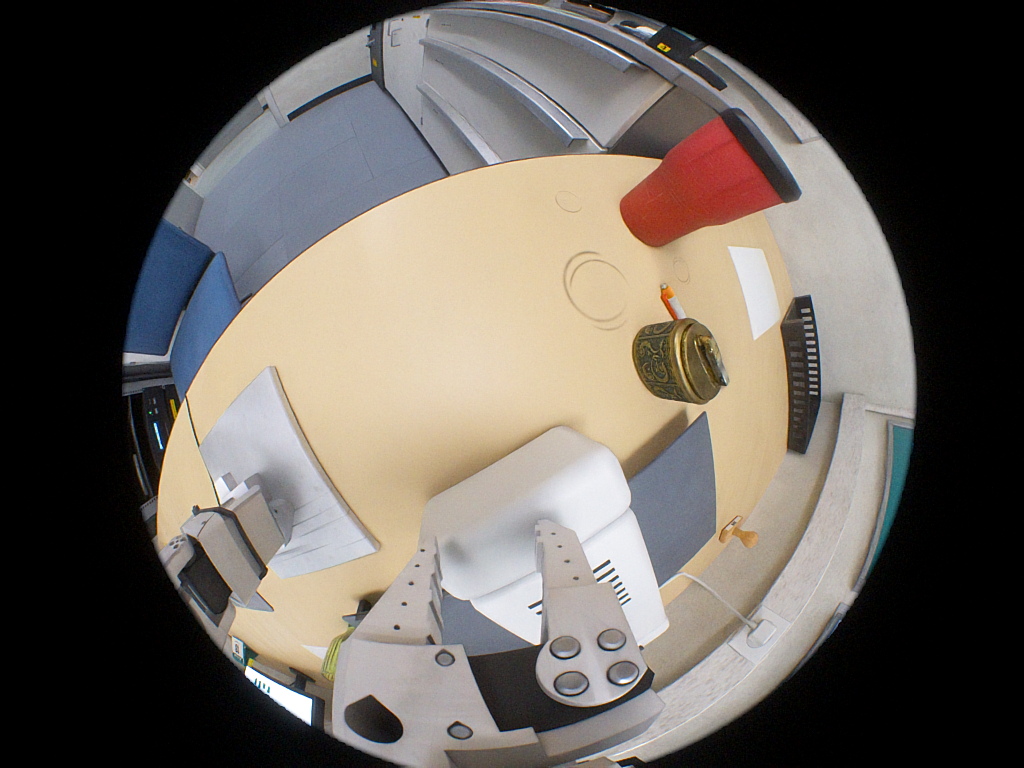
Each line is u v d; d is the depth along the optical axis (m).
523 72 0.160
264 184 0.477
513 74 0.174
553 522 0.102
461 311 0.168
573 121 0.213
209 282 0.229
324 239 0.134
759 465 0.312
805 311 0.337
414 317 0.161
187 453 0.087
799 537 0.188
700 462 0.200
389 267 0.152
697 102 0.083
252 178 0.408
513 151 0.368
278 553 0.125
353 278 0.146
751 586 0.199
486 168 0.159
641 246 0.201
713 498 0.217
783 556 0.191
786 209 0.228
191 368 0.236
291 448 0.132
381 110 0.599
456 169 0.633
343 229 0.137
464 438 0.176
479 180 0.160
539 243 0.177
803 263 0.273
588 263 0.189
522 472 0.137
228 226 0.438
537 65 0.133
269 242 0.595
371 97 0.533
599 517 0.117
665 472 0.186
